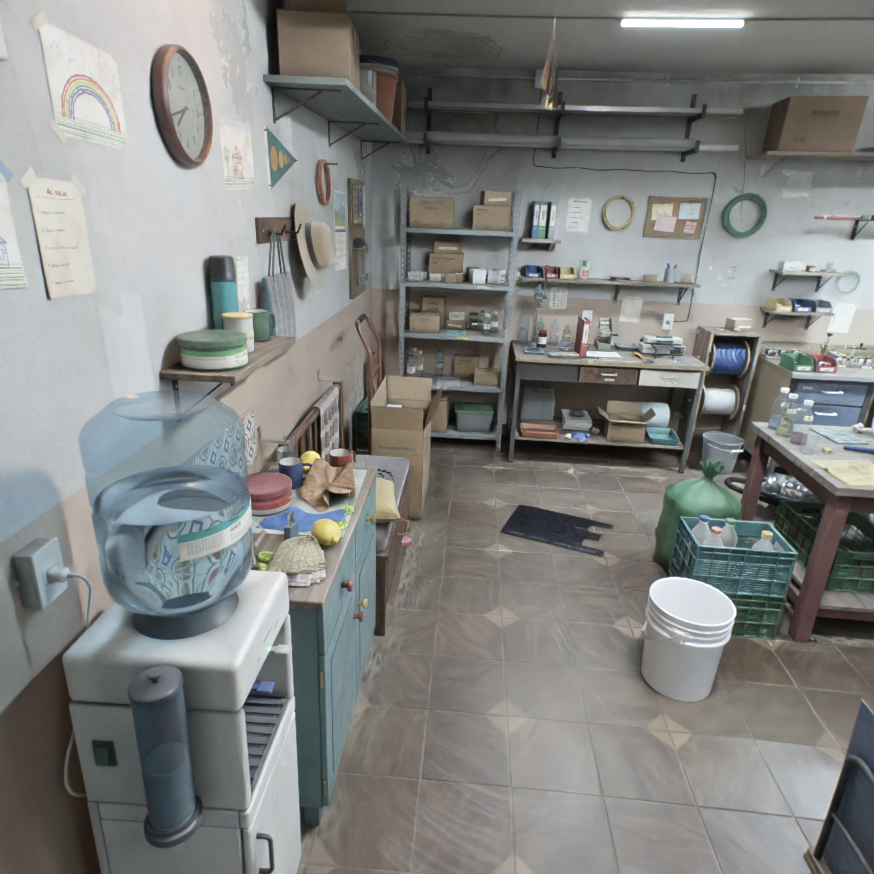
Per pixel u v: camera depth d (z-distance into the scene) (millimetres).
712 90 4069
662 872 1733
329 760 1730
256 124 2135
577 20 3037
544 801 1915
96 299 1296
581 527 3568
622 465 4514
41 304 1138
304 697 1626
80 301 1246
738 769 2062
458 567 3129
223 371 1591
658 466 4524
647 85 4082
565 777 1998
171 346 1622
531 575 3089
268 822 1338
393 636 2607
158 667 1065
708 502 2939
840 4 2749
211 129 1708
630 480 4261
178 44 1584
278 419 2560
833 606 2622
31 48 1089
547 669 2459
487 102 4175
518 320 4677
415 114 4230
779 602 2636
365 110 2695
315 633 1550
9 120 1046
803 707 2339
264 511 1890
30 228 1102
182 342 1569
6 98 1038
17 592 1124
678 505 3004
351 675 1990
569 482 4186
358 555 1994
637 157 4233
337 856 1733
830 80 4013
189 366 1584
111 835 1242
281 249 2321
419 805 1884
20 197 1076
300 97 2452
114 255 1351
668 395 4764
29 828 1209
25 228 1090
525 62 3897
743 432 4672
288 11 2130
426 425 3375
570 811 1888
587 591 2979
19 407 1098
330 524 1730
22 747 1169
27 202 1092
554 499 3925
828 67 3837
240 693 1107
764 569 2587
